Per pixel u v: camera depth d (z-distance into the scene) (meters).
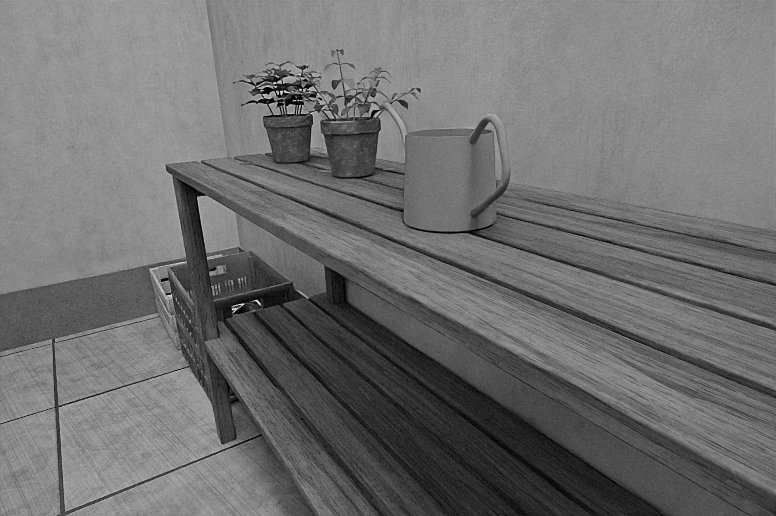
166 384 1.670
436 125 0.986
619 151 0.678
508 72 0.809
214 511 1.159
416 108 1.028
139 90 1.979
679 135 0.610
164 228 2.154
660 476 0.729
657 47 0.610
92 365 1.807
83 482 1.263
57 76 1.829
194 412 1.519
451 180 0.554
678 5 0.581
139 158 2.037
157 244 2.155
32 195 1.875
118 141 1.983
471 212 0.565
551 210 0.651
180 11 1.989
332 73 1.288
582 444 0.841
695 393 0.271
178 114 2.075
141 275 2.140
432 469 0.824
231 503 1.179
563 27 0.710
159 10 1.950
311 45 1.352
